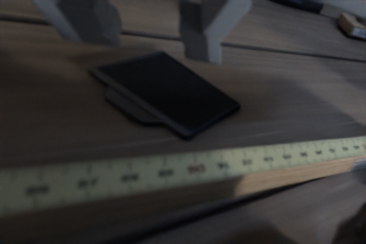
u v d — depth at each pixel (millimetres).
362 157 128
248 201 105
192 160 80
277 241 95
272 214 101
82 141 86
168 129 105
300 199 113
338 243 57
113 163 69
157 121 102
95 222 70
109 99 98
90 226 71
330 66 223
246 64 163
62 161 79
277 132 135
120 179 67
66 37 72
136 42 129
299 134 142
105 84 103
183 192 77
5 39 97
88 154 84
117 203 67
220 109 123
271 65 177
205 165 81
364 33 302
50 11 64
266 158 95
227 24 78
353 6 73
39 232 62
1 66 89
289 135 138
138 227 77
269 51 192
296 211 108
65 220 63
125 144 92
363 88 225
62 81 96
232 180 85
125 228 76
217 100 126
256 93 148
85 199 60
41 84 92
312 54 222
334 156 115
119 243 74
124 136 94
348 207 123
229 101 129
